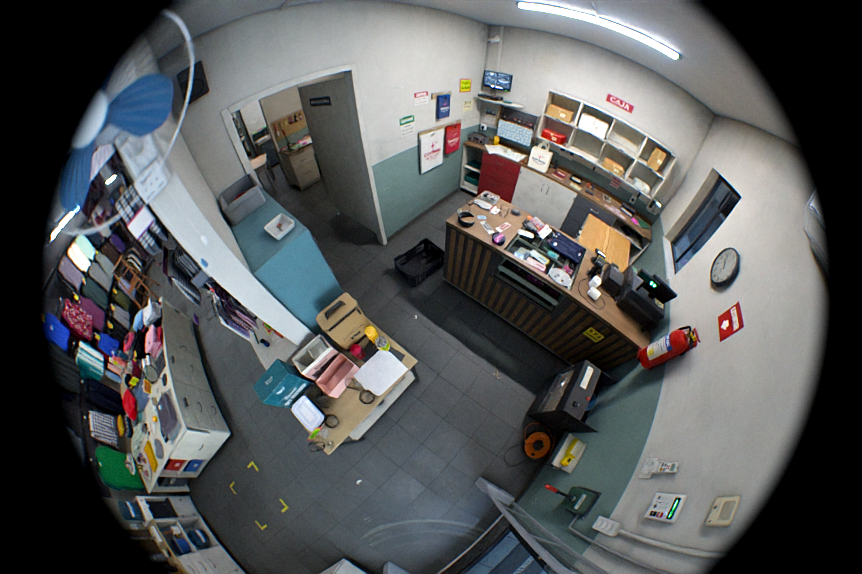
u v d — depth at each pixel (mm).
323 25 618
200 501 783
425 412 1815
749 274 344
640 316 1227
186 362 1449
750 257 341
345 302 1135
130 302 1657
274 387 892
